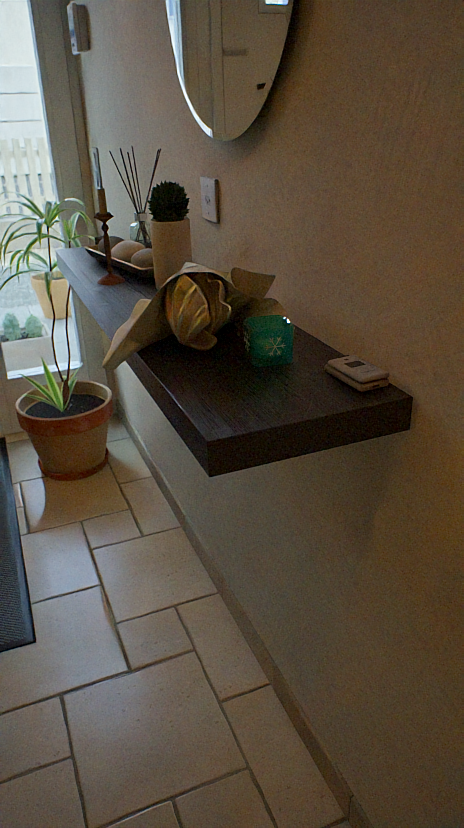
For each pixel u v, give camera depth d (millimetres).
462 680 805
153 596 1815
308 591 1220
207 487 1748
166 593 1825
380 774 1078
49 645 1660
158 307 943
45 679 1561
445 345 713
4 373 2634
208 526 1817
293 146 947
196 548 1962
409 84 687
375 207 786
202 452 722
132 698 1504
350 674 1114
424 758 931
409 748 967
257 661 1593
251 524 1459
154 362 916
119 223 2146
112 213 2219
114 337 1037
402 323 780
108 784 1314
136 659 1610
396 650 947
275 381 841
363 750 1124
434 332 727
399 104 708
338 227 874
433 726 891
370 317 843
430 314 727
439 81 645
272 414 752
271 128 1001
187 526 2019
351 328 892
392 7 689
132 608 1774
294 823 1233
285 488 1229
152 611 1762
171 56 1363
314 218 930
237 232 1209
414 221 722
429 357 744
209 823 1237
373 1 716
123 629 1704
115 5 1689
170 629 1699
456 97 628
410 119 696
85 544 2041
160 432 2170
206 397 801
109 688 1532
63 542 2054
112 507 2226
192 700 1494
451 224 668
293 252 1012
